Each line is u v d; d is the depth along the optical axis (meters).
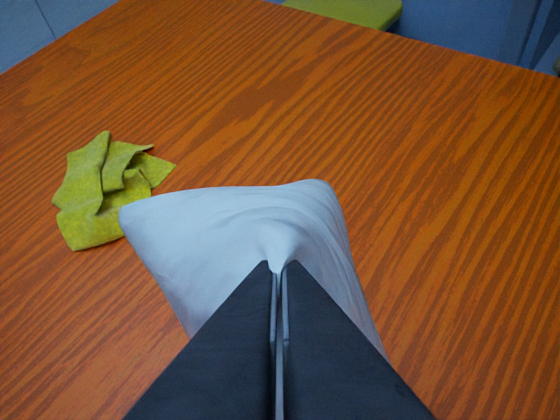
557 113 0.586
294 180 0.569
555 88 0.617
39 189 0.615
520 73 0.645
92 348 0.458
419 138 0.588
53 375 0.445
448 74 0.664
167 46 0.810
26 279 0.522
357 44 0.741
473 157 0.556
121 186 0.564
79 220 0.530
